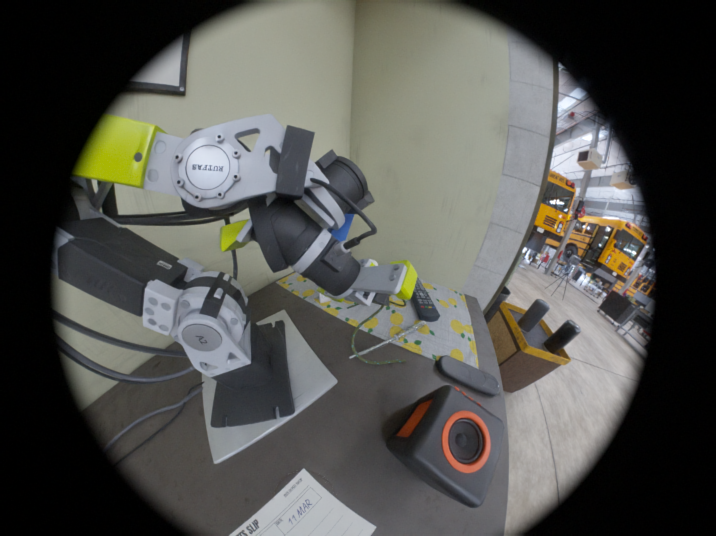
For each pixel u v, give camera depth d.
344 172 0.097
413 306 0.328
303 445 0.094
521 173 0.202
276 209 0.087
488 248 0.403
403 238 0.602
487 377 0.141
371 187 0.555
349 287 0.140
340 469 0.075
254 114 0.154
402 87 0.229
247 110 0.136
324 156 0.089
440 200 0.434
